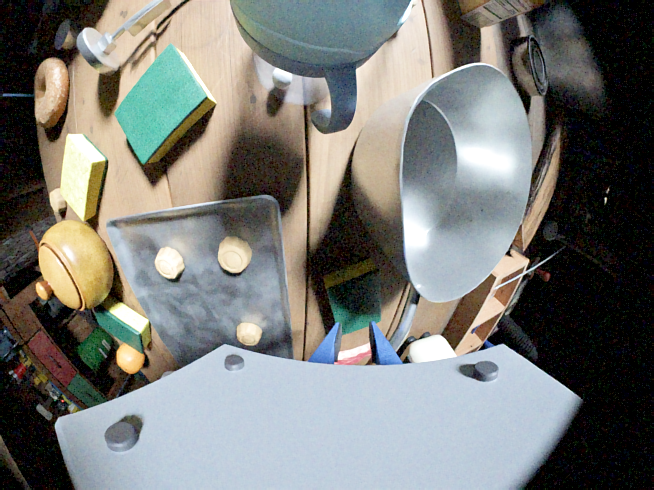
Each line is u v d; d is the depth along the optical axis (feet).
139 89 0.353
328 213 0.527
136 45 0.368
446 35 0.311
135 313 0.702
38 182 2.745
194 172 0.500
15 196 2.020
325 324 0.684
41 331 1.609
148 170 0.500
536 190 0.414
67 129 0.444
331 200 0.514
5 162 1.707
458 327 0.763
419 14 0.304
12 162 1.917
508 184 0.253
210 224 0.537
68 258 0.394
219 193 0.519
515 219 0.233
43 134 0.441
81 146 0.408
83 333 3.851
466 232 0.380
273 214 0.509
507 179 0.255
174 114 0.378
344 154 0.470
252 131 0.461
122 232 0.564
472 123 0.308
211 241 0.556
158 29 0.356
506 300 0.644
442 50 0.333
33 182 2.676
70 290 0.392
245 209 0.518
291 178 0.498
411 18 0.314
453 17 0.278
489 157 0.299
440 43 0.326
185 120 0.395
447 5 0.265
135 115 0.375
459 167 0.424
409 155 0.437
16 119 1.808
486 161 0.314
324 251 0.569
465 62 0.329
